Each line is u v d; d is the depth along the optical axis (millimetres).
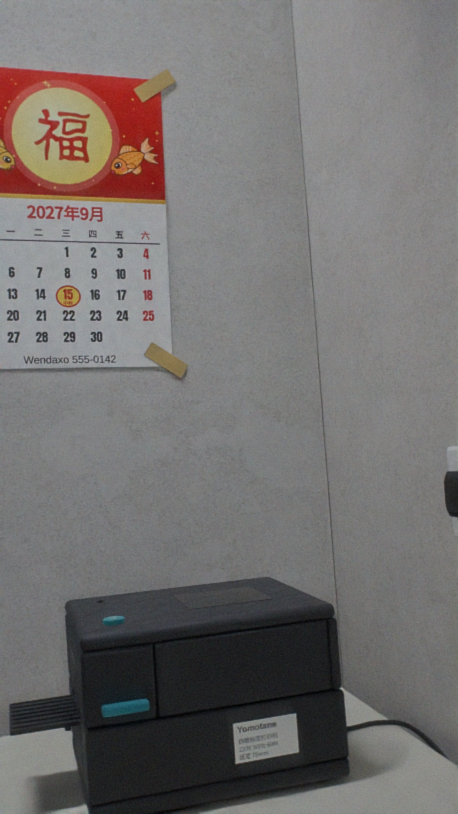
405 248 832
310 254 1084
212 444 1028
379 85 868
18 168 983
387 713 934
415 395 829
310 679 724
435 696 824
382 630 935
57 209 993
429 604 825
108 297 1003
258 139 1073
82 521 978
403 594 879
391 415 883
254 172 1068
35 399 972
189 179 1043
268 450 1048
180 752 688
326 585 1057
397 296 855
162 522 1004
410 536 856
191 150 1046
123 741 676
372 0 872
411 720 877
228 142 1061
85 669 671
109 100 1020
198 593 832
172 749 686
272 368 1057
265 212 1069
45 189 991
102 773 669
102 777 669
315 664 726
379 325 899
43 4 1007
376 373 913
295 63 1096
